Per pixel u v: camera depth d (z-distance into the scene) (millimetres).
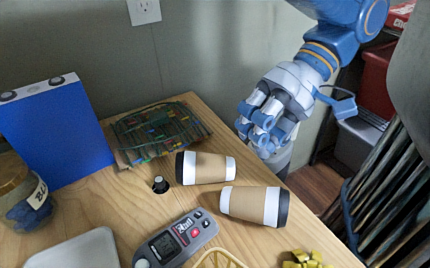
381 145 539
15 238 406
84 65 549
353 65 1130
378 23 330
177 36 620
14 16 441
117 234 409
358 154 1244
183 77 699
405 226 437
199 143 563
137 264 348
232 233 406
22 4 437
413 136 374
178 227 390
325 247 385
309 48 336
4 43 456
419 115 354
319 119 1261
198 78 728
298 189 1368
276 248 386
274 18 743
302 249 384
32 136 396
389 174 489
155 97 690
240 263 292
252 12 691
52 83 381
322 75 337
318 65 329
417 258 445
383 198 501
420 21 374
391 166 497
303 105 338
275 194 384
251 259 375
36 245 397
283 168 843
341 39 318
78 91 401
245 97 879
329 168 1472
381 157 541
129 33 559
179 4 578
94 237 400
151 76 647
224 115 877
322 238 395
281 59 861
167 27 595
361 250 557
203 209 415
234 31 697
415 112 364
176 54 648
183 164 437
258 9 696
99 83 589
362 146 1201
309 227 410
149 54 611
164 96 701
